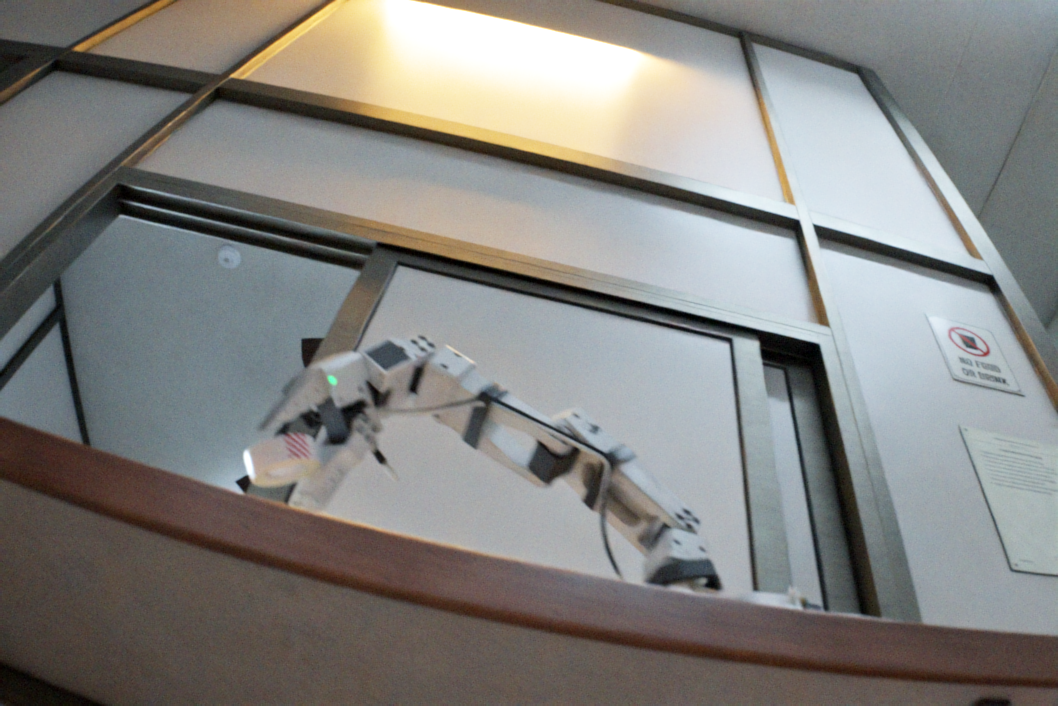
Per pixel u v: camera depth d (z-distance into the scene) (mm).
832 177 2005
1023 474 1224
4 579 460
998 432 1306
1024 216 3326
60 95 1364
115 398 3893
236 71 1573
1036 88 3009
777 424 1197
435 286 1188
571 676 480
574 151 1653
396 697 502
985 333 1569
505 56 2092
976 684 476
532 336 1158
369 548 433
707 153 1901
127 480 410
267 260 3437
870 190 2011
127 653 497
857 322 1463
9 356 3132
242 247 3398
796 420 1210
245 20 1895
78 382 3836
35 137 1223
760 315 1340
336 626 458
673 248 1493
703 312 1301
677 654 447
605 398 1095
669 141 1898
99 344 3693
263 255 3423
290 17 1978
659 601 462
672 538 620
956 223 1978
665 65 2376
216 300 3551
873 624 487
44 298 3381
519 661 471
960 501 1137
